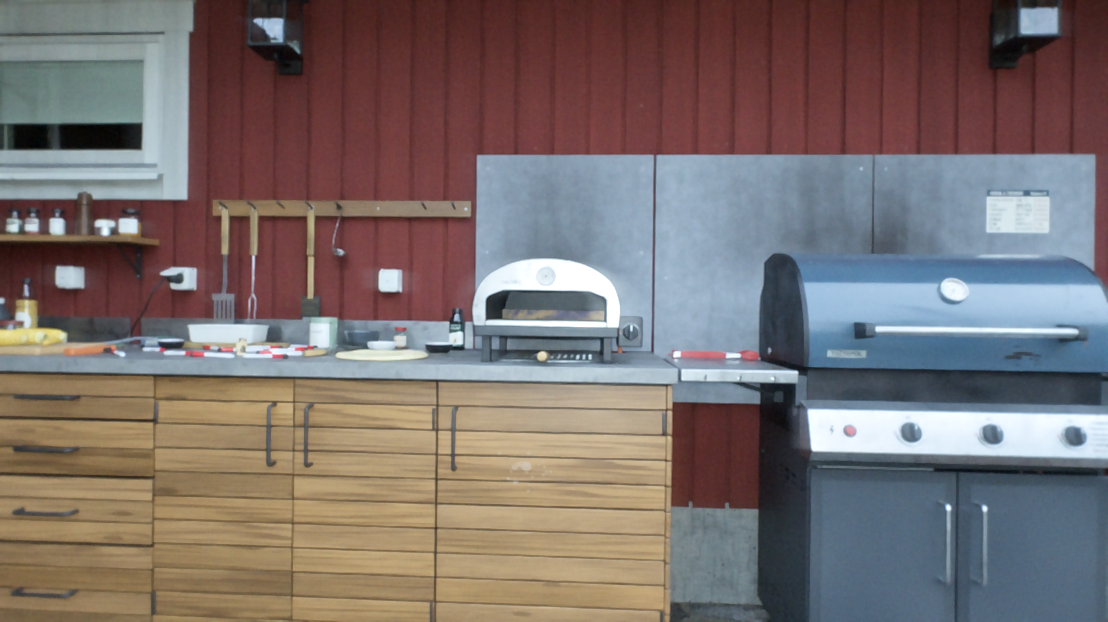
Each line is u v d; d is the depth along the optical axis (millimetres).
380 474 1727
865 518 1667
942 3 2268
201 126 2423
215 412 1754
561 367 1674
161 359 1746
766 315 2026
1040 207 2228
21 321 2180
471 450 1712
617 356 2072
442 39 2370
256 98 2412
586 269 1733
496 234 2338
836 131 2289
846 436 1615
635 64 2330
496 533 1709
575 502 1697
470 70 2365
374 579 1727
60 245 2455
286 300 2404
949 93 2266
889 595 1663
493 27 2359
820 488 1674
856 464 1689
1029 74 2251
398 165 2380
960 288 1689
